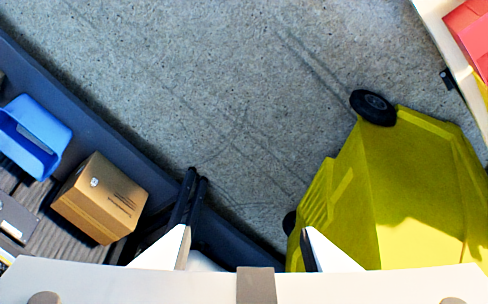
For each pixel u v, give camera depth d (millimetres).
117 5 1335
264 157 1731
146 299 56
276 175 1794
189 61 1461
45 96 1447
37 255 1584
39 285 57
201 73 1490
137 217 1614
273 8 1281
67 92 1449
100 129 1525
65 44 1466
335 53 1360
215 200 1963
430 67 1332
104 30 1409
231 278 63
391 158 1162
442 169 1209
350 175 1238
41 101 1467
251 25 1334
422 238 913
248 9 1295
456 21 475
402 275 63
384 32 1276
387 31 1272
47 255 1624
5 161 1670
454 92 1380
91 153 1624
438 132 1393
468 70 558
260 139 1667
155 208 1827
